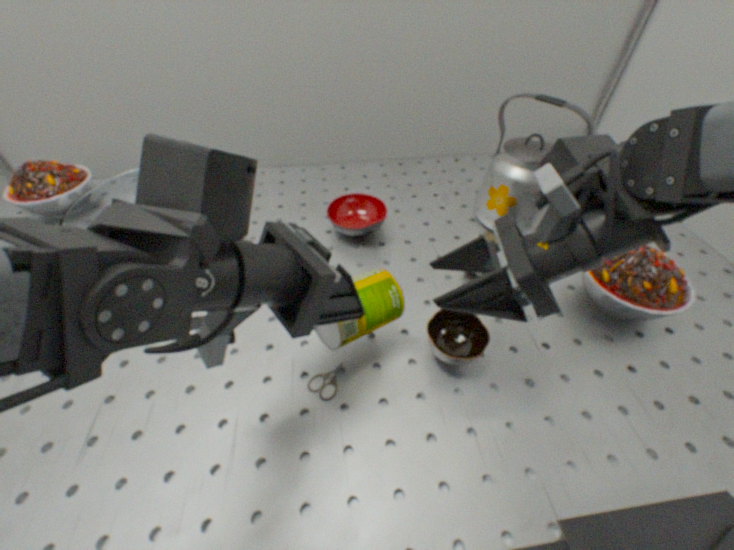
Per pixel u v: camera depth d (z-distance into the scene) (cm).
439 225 70.0
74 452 39.6
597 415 42.7
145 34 64.5
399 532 34.4
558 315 54.8
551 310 34.5
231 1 62.8
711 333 51.4
